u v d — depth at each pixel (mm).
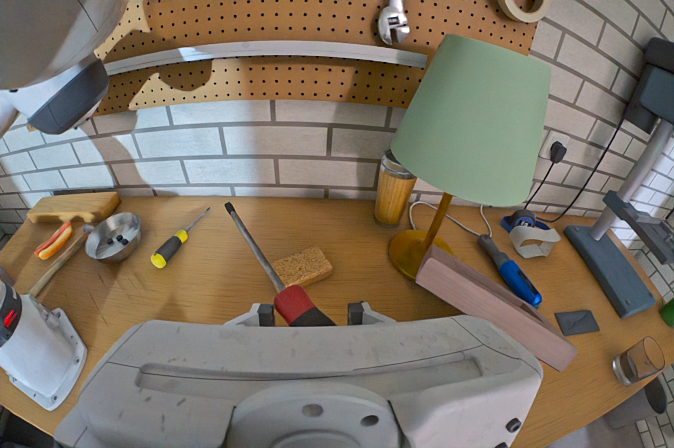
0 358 154
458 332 121
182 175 581
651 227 428
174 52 294
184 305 400
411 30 382
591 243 606
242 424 62
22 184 487
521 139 259
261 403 62
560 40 383
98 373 65
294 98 463
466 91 252
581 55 398
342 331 122
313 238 558
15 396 176
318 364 96
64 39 53
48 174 493
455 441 66
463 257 561
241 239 533
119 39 313
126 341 88
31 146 416
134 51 339
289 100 487
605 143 565
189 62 382
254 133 530
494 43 391
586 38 367
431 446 64
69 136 437
